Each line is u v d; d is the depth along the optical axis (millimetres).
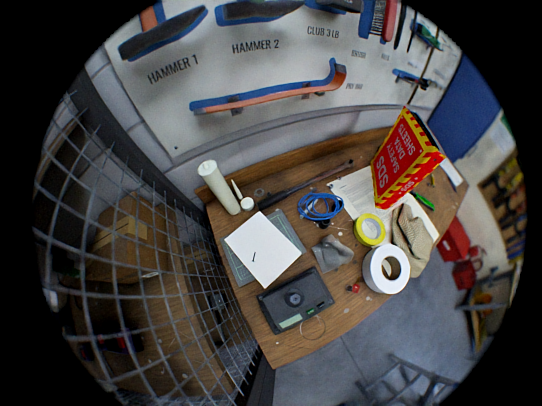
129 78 114
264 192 540
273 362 305
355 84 334
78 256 301
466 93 290
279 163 535
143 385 155
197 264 631
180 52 132
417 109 579
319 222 465
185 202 440
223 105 248
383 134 661
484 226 740
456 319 819
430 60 228
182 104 221
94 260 196
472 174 778
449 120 554
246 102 256
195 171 406
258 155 479
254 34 155
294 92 275
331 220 487
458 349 585
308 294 326
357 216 490
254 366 316
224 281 699
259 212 475
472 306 636
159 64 129
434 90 417
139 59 97
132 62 93
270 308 314
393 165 405
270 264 404
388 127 628
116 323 239
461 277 943
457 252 966
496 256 555
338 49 220
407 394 526
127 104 158
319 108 383
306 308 318
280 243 430
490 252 655
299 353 316
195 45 133
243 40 160
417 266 389
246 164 489
